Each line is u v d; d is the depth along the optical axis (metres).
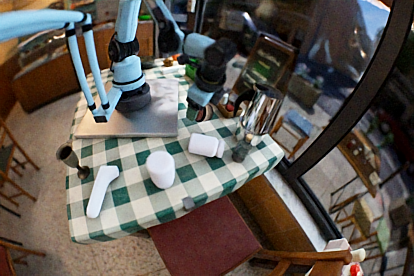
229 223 0.559
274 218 0.786
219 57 0.216
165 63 0.769
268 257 0.429
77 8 1.590
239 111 0.534
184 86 0.652
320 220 0.503
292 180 0.640
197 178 0.367
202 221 0.552
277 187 0.648
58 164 0.959
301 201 0.606
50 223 0.606
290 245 0.681
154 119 0.456
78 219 0.230
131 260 0.671
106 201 0.281
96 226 0.236
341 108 0.366
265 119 0.374
